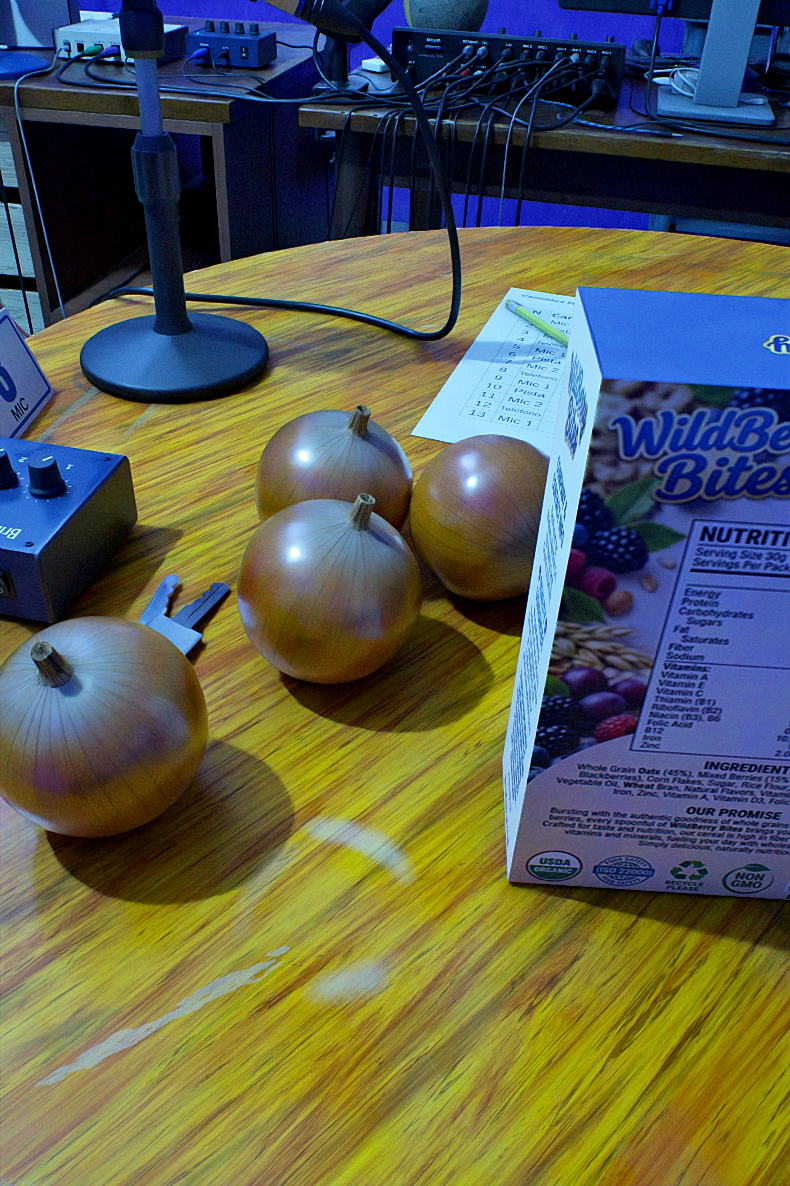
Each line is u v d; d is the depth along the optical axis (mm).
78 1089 288
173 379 633
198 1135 279
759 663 278
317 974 320
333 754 398
